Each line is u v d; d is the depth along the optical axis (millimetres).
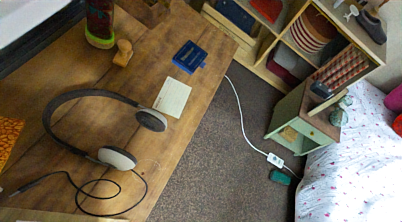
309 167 1713
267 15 1599
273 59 1953
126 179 620
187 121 757
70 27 706
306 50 1739
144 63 747
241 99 1812
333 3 1431
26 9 154
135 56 740
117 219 579
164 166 676
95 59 679
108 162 567
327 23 1711
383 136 1970
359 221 1464
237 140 1668
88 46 682
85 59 667
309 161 1763
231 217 1464
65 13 639
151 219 1239
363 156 1776
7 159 527
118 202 597
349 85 1779
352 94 1929
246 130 1740
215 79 871
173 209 1306
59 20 628
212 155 1527
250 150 1701
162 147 690
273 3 1680
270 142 1829
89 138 610
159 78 756
